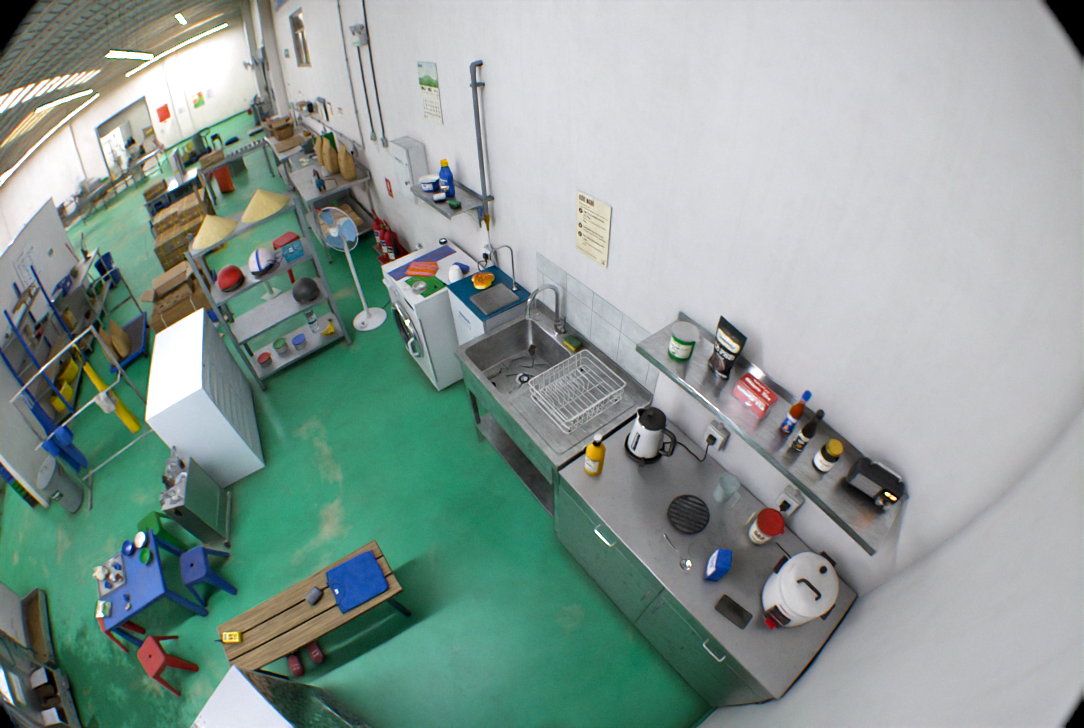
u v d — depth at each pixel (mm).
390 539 2529
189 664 1737
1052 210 384
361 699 1851
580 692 1918
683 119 1195
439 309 2838
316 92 4918
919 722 406
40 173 8303
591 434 2002
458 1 1680
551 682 1962
